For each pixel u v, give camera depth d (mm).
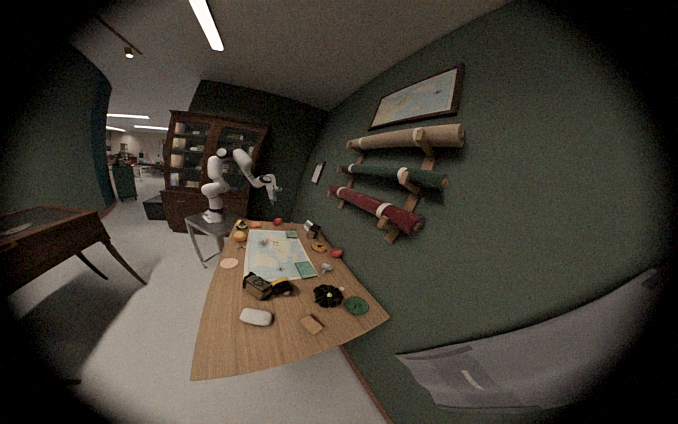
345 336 242
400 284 385
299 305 345
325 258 705
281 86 894
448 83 197
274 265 526
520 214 128
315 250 747
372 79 636
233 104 940
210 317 174
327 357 413
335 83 795
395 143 408
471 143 222
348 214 772
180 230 1105
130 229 602
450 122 261
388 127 533
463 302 182
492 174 186
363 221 649
